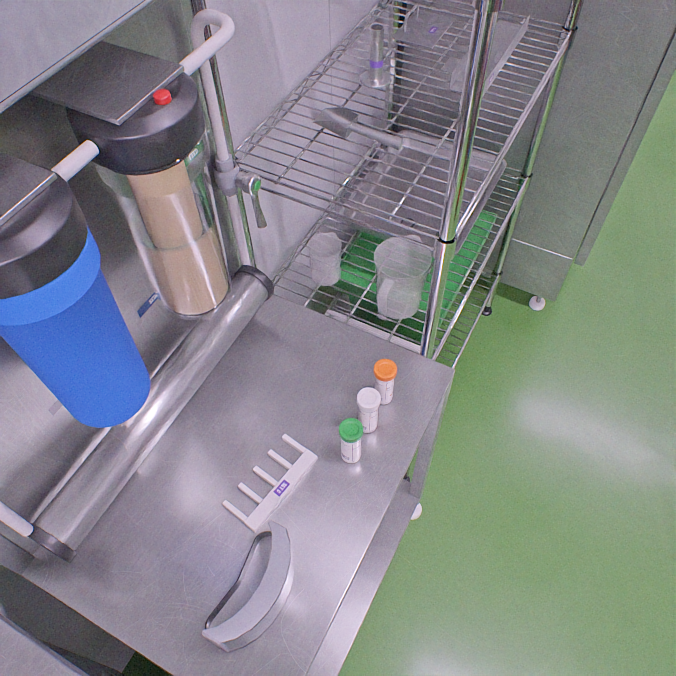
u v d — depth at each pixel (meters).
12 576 1.007
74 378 0.616
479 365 1.909
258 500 0.922
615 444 1.745
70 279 0.521
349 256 1.617
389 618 1.489
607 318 2.006
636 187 2.371
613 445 1.743
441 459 1.729
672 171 2.421
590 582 1.529
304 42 1.199
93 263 0.548
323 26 1.242
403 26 1.258
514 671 1.418
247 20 1.009
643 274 2.113
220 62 0.987
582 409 1.812
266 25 1.062
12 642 0.673
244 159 1.163
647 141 2.533
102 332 0.599
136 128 0.555
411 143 1.622
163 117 0.562
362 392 0.936
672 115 2.632
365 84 1.138
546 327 1.990
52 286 0.509
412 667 1.427
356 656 1.443
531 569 1.550
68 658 1.088
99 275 0.579
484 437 1.766
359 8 1.355
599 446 1.742
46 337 0.554
